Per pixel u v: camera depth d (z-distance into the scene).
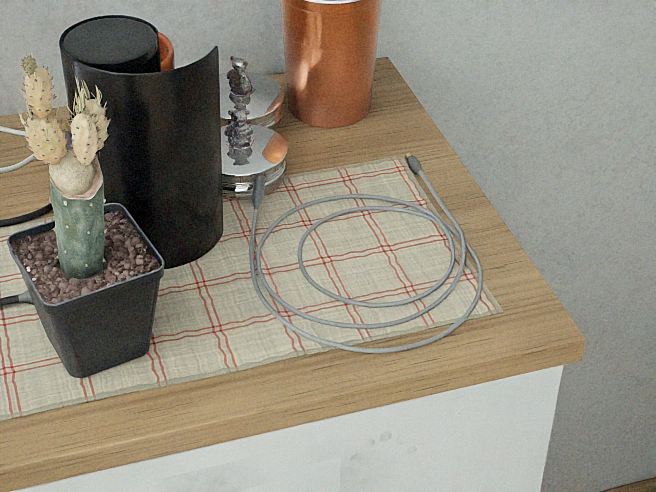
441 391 0.814
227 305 0.847
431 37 1.127
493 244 0.905
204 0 1.032
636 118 1.270
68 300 0.728
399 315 0.841
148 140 0.800
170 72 0.771
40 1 0.987
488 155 1.238
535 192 1.290
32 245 0.774
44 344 0.814
